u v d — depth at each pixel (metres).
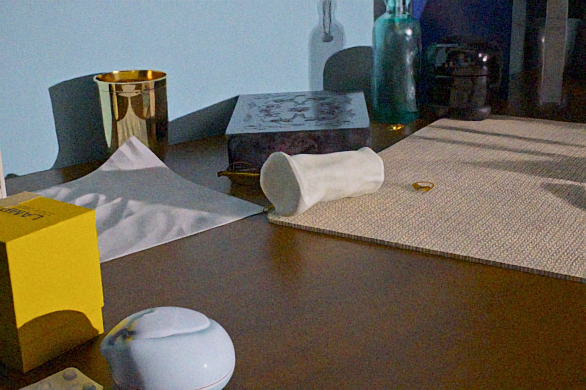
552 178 0.908
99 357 0.583
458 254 0.724
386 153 1.009
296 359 0.575
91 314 0.603
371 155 0.859
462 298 0.655
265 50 1.150
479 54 1.100
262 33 1.140
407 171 0.942
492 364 0.563
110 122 0.953
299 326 0.618
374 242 0.763
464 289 0.670
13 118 0.962
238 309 0.646
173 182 0.933
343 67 1.240
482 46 1.105
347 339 0.599
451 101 1.125
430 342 0.592
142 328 0.512
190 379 0.504
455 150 1.014
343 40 1.228
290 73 1.184
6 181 0.954
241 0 1.109
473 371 0.555
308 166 0.802
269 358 0.577
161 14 1.044
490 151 1.007
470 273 0.698
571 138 1.052
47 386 0.544
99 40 1.003
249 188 0.913
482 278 0.688
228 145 0.958
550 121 1.131
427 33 1.227
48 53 0.969
